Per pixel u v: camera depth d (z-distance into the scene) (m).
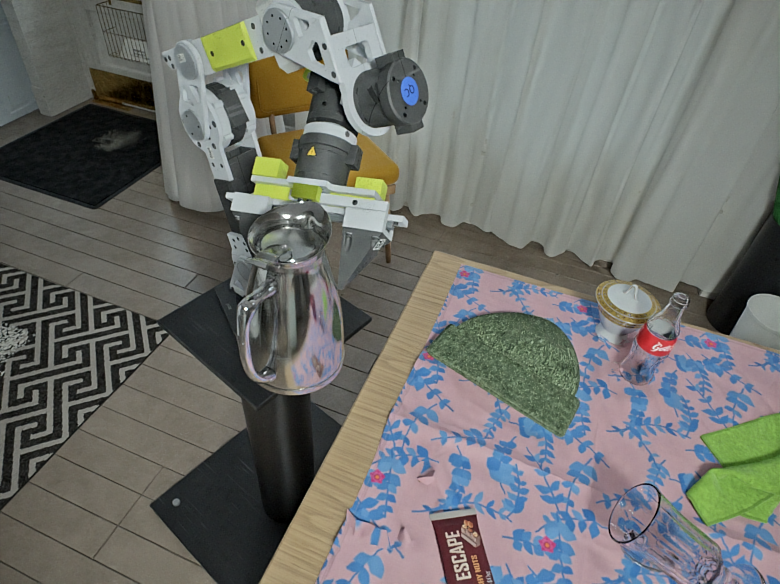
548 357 0.822
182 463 1.482
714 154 1.761
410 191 2.363
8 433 1.504
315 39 0.492
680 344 0.899
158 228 2.261
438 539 0.621
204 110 0.666
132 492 1.411
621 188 1.945
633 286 0.832
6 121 2.825
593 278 2.211
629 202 2.056
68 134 2.795
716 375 0.852
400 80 0.493
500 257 2.273
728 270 2.044
